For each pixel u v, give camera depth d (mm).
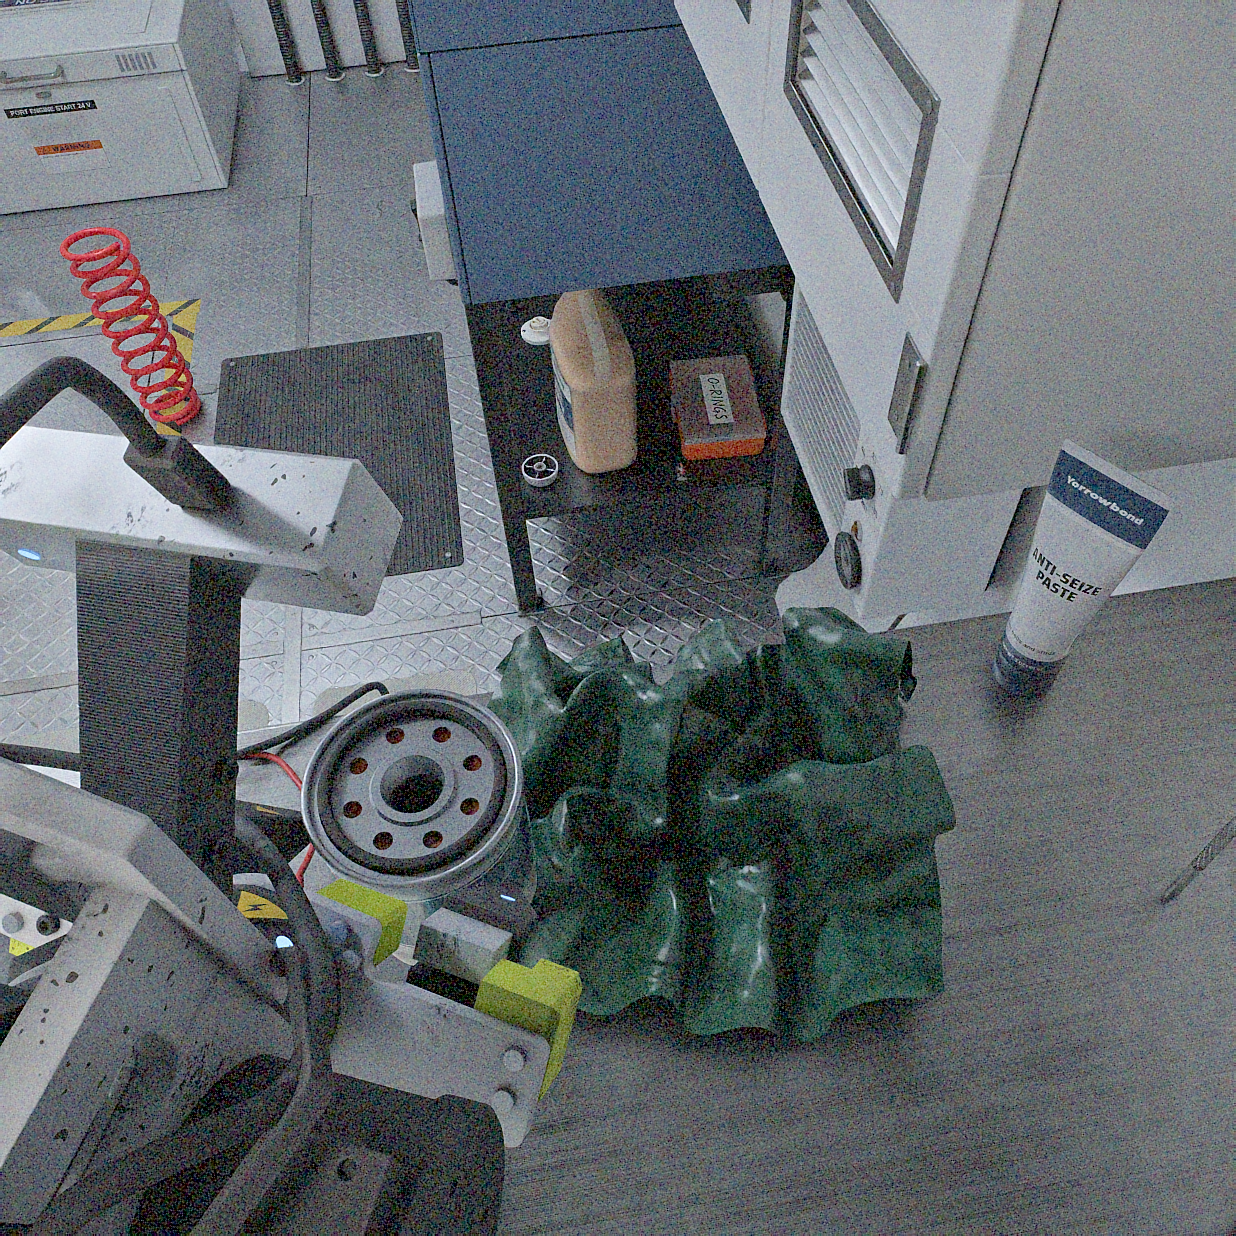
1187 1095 474
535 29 1060
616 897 505
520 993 268
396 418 2093
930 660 621
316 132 2783
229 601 227
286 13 2862
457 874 345
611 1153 468
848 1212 451
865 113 589
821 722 570
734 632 578
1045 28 407
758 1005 476
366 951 272
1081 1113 471
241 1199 149
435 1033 268
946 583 1106
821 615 564
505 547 1881
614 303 1974
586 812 522
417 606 1807
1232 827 469
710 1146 468
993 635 631
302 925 201
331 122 2813
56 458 225
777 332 1934
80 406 2150
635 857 546
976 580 1111
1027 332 524
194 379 2190
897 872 525
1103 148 450
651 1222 451
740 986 485
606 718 527
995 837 553
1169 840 548
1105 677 610
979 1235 444
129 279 1863
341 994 274
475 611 1794
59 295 2382
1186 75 430
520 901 329
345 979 274
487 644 1753
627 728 515
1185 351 552
